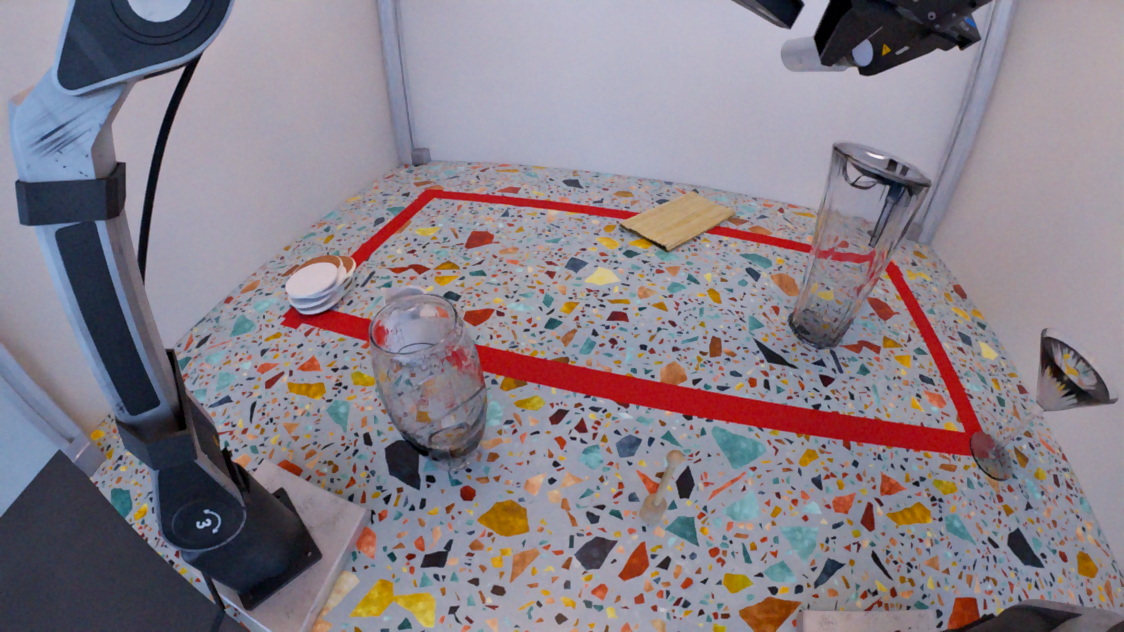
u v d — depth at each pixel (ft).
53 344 0.957
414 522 1.097
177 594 2.377
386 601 0.906
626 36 2.432
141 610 2.145
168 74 1.239
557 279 2.031
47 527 2.367
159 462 0.497
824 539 1.022
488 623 0.887
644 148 2.927
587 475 1.242
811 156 2.583
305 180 2.373
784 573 0.959
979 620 0.459
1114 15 0.703
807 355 1.635
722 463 1.261
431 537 1.066
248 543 0.754
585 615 0.911
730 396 1.476
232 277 1.952
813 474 1.202
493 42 2.655
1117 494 0.738
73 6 0.201
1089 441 0.939
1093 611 0.276
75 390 1.064
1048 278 1.321
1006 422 1.256
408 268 2.107
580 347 1.676
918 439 1.259
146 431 0.514
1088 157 1.013
